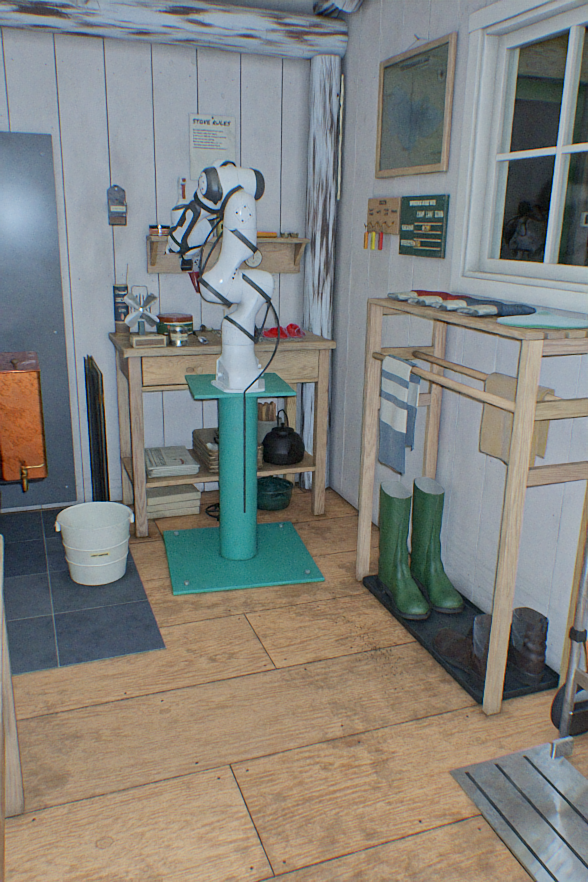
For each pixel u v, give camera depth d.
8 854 1.448
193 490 3.155
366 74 2.827
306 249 3.204
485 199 2.260
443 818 1.561
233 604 2.415
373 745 1.775
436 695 1.970
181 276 3.110
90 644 2.162
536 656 1.986
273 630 2.266
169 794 1.609
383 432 2.301
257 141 3.067
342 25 2.938
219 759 1.717
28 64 2.701
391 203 2.693
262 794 1.615
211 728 1.822
